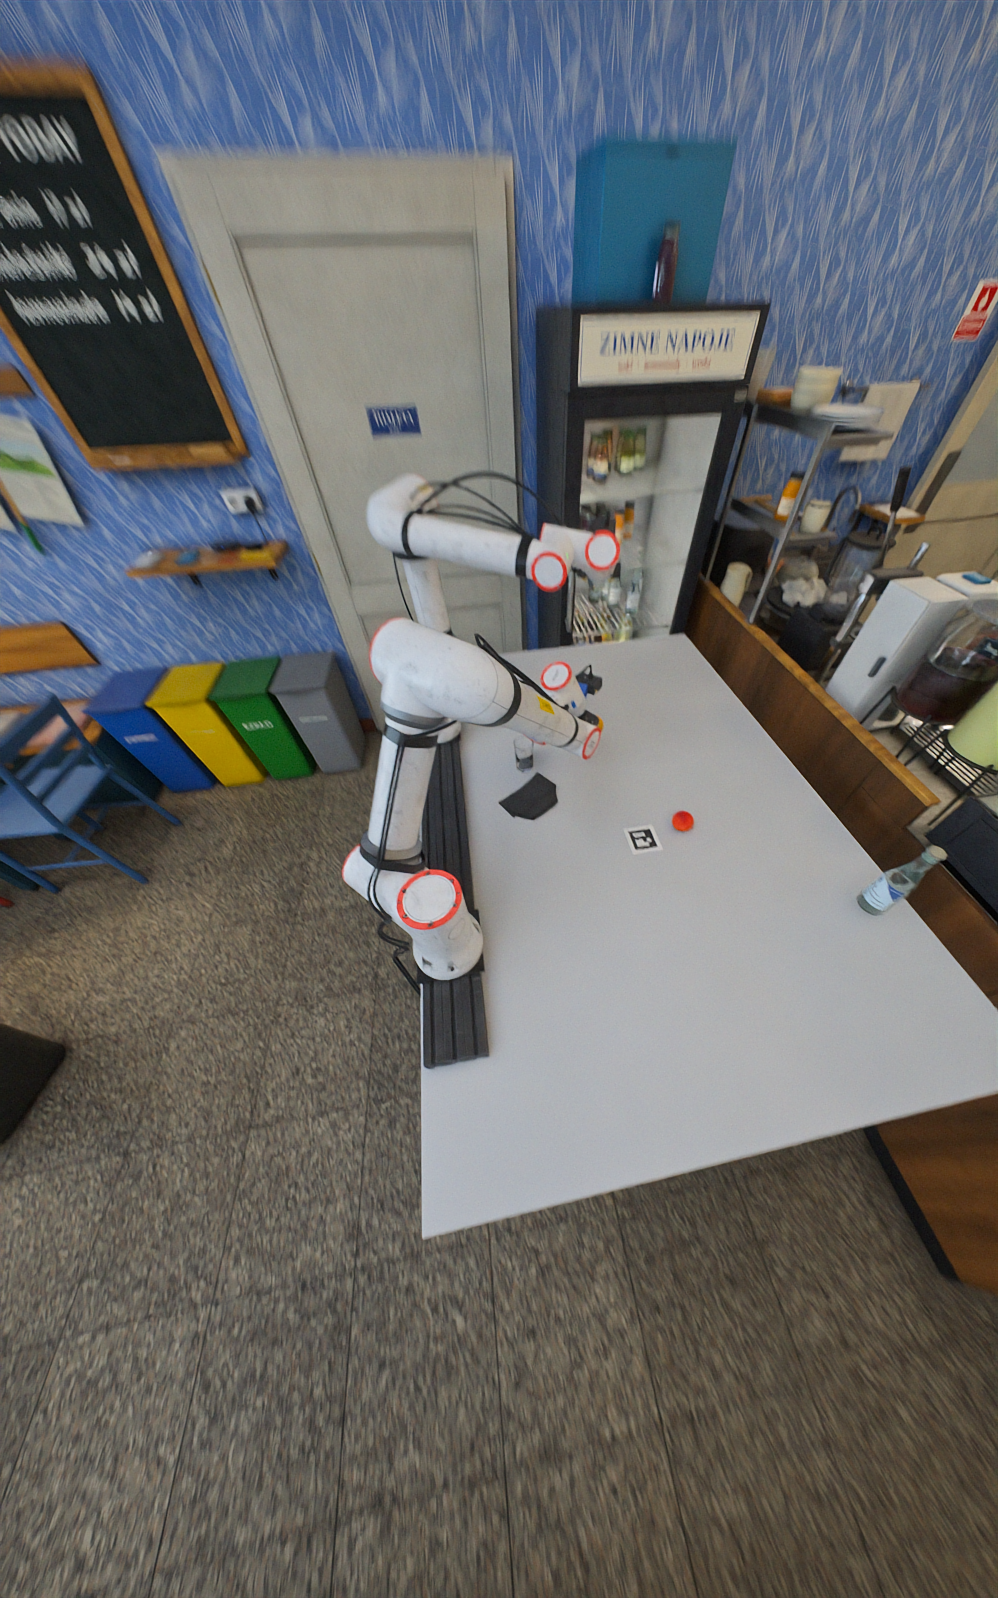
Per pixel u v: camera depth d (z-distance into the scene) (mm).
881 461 2126
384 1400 1086
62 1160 1407
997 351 1787
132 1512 990
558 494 1563
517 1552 951
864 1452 1026
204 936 1909
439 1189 690
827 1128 733
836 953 930
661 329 1215
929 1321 1156
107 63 1108
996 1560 936
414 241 1373
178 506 1800
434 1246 1264
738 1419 1059
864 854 1095
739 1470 1013
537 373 1630
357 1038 1630
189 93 1154
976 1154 1056
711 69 1257
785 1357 1120
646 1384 1096
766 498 1695
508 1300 1193
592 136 1307
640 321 1196
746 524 1928
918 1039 819
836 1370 1106
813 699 1374
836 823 1162
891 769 1136
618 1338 1146
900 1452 1025
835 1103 756
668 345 1242
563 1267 1232
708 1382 1096
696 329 1227
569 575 1636
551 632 2059
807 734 1420
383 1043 1618
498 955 939
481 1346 1140
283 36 1119
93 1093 1528
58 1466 1031
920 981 889
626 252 1171
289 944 1879
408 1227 1291
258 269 1363
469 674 592
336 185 1266
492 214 1351
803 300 1652
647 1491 997
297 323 1459
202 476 1741
